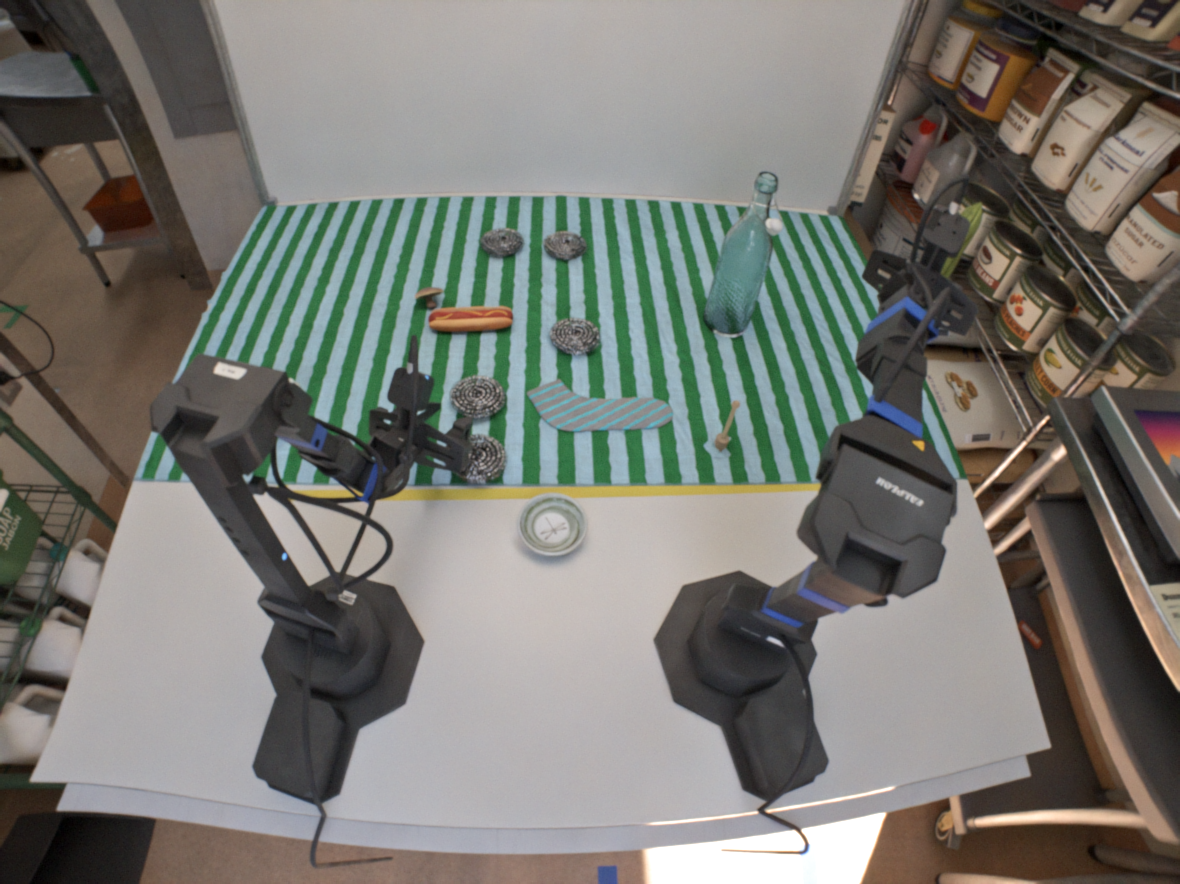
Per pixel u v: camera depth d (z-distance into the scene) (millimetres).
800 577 472
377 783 638
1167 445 786
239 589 762
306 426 515
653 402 985
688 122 1202
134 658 683
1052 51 1089
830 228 1340
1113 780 1243
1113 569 962
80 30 1381
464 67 1079
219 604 746
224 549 793
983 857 1221
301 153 1197
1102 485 834
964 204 1432
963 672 746
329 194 1295
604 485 896
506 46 1048
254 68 1013
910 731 699
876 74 1081
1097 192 979
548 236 1192
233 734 648
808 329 1123
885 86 1088
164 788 593
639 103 1164
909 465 407
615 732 696
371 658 668
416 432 772
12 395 1198
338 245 1195
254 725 659
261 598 582
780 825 635
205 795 597
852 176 1281
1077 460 888
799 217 1354
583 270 1177
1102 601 921
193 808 588
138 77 1504
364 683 680
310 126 1146
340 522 835
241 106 1071
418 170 1269
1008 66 1211
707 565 833
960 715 710
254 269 1145
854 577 379
